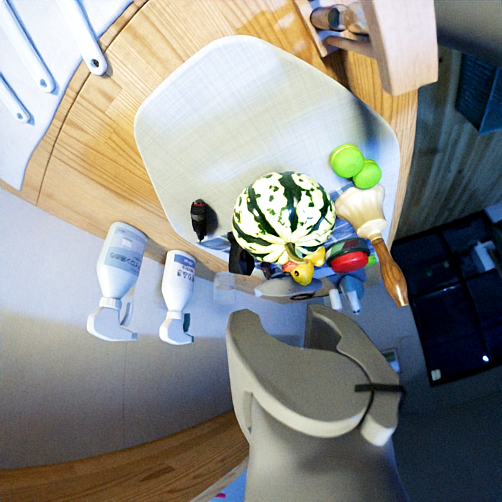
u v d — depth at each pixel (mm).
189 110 131
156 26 85
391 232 421
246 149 173
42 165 158
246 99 130
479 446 539
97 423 192
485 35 98
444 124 869
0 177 140
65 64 82
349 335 99
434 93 706
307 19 89
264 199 155
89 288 283
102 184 215
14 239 174
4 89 64
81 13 53
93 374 230
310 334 146
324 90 125
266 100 132
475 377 1205
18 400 108
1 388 95
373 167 178
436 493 392
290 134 162
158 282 439
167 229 332
